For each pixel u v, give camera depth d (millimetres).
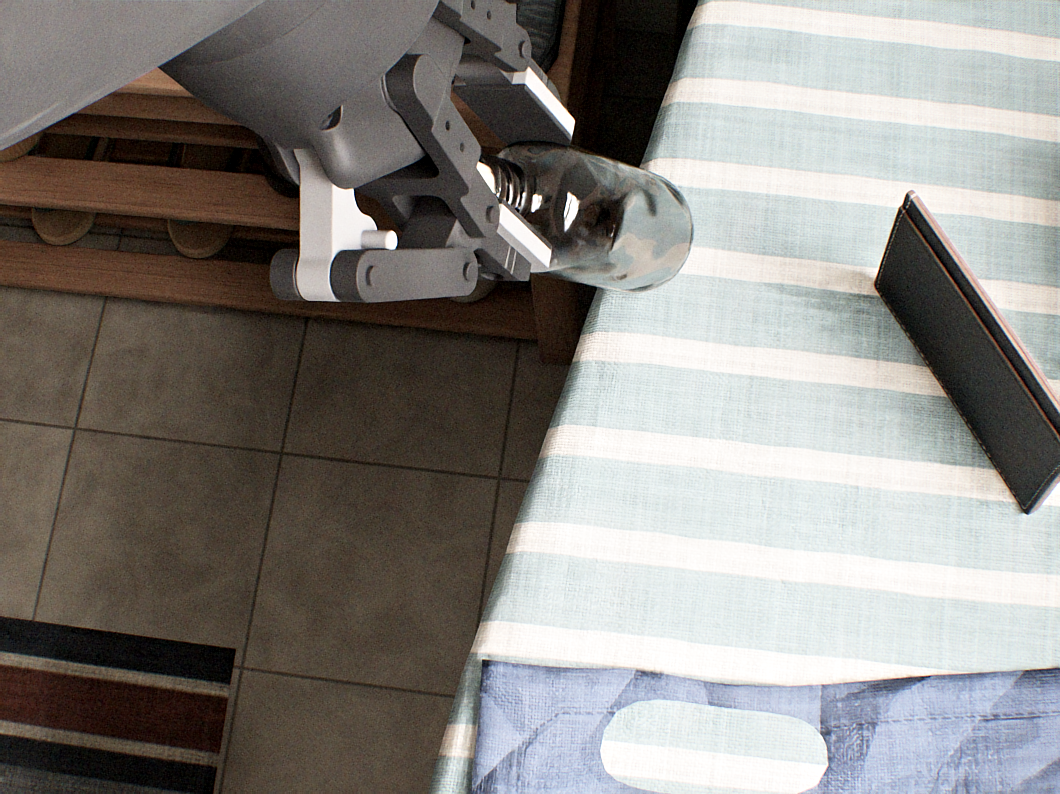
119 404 1585
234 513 1540
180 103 1211
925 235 546
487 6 428
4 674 1493
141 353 1602
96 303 1624
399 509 1532
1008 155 628
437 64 419
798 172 629
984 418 570
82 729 1471
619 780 553
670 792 551
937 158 629
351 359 1587
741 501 585
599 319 615
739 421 596
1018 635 562
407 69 393
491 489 1534
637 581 577
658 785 552
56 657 1496
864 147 632
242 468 1555
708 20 657
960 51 645
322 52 352
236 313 1611
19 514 1551
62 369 1601
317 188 393
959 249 615
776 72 645
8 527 1547
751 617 570
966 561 573
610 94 1674
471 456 1546
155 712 1473
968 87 639
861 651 564
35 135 1409
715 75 646
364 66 361
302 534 1529
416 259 413
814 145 633
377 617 1497
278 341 1598
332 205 392
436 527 1524
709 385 601
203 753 1457
